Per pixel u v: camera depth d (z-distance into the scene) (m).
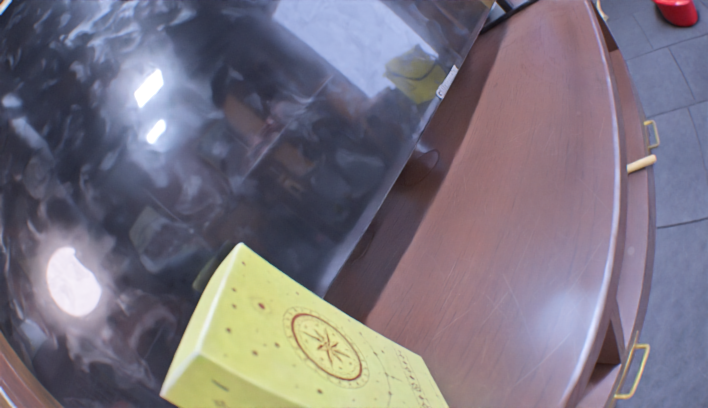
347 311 0.270
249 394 0.066
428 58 0.281
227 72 0.195
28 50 0.104
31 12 0.093
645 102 0.566
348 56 0.240
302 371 0.083
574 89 0.190
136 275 0.153
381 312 0.229
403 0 0.282
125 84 0.160
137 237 0.157
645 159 0.288
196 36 0.186
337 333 0.123
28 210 0.114
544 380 0.092
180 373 0.062
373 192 0.232
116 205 0.153
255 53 0.205
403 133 0.252
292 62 0.217
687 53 0.318
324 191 0.216
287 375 0.077
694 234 0.266
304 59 0.222
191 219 0.175
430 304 0.192
